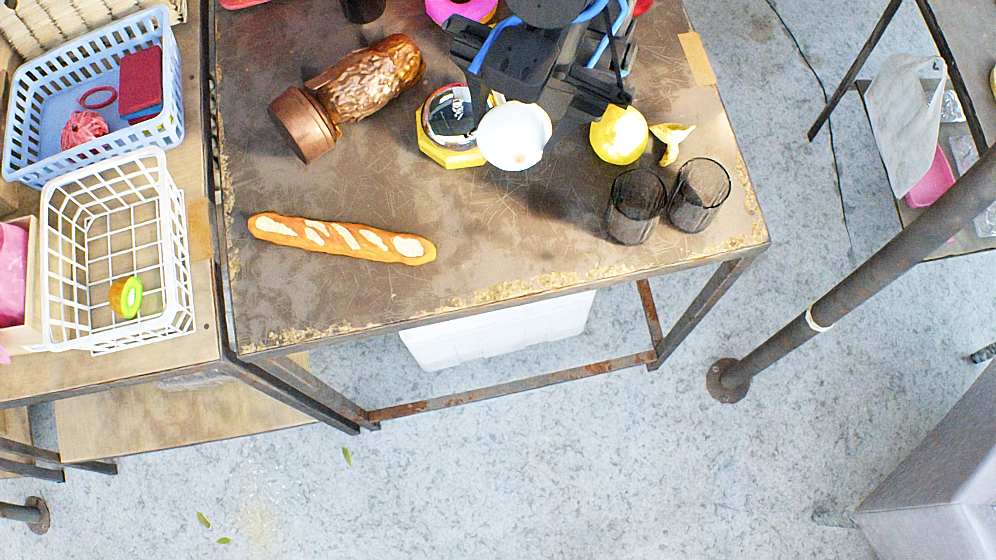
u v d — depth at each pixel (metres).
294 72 1.061
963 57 1.190
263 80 1.060
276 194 1.005
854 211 1.931
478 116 0.688
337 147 1.023
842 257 1.894
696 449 1.765
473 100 0.676
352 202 0.998
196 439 1.505
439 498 1.751
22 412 1.666
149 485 1.768
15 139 1.023
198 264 0.979
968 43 1.201
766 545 1.688
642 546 1.703
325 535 1.729
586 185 0.995
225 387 1.537
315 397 1.289
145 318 0.955
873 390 1.788
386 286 0.963
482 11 1.042
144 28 1.063
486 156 0.710
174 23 1.071
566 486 1.751
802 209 1.936
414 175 1.007
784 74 2.059
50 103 1.067
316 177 1.010
